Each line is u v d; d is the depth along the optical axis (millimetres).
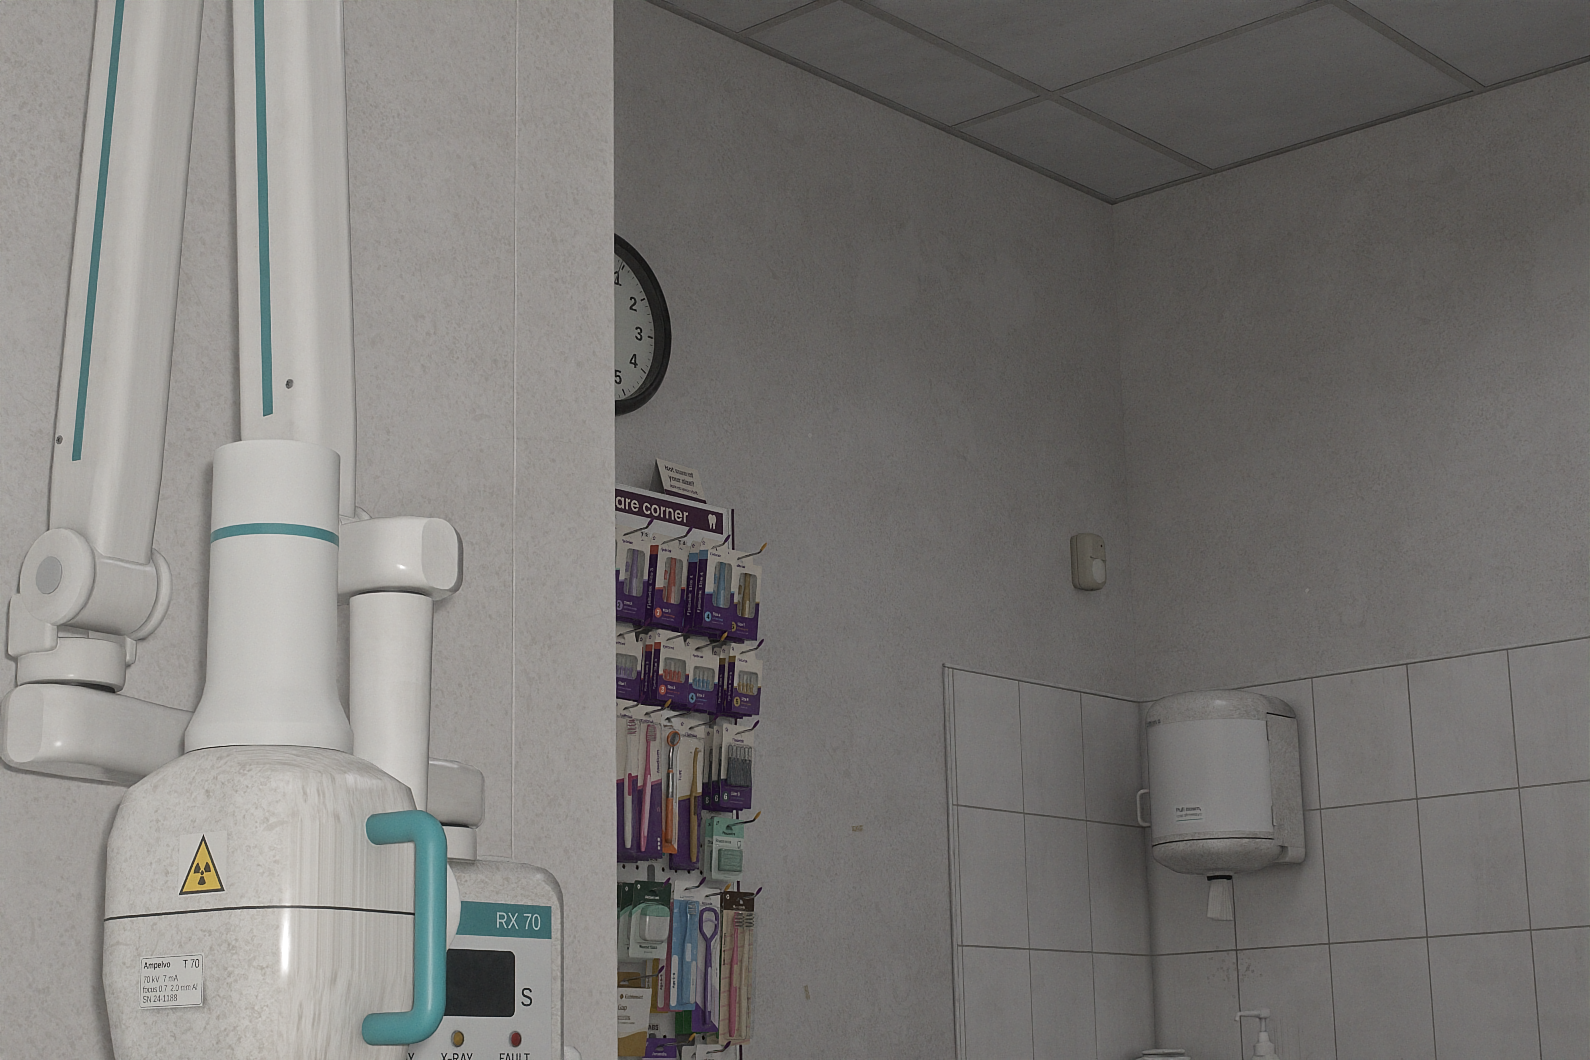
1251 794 4538
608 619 2155
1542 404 4465
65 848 1720
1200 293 5005
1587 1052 4215
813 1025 4079
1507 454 4496
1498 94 4620
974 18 4290
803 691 4198
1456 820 4444
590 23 2264
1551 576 4402
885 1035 4211
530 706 2070
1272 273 4896
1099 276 5108
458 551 1407
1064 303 4993
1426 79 4584
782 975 4043
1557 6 4282
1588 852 4269
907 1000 4269
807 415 4327
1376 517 4657
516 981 1882
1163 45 4415
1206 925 4759
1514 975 4325
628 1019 3615
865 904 4228
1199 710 4569
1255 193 4952
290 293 1462
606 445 2189
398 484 2002
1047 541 4811
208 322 1886
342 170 1508
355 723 1375
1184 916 4796
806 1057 4054
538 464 2123
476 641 2037
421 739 1378
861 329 4482
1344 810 4599
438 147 2096
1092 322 5059
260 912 1213
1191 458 4958
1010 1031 4458
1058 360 4943
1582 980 4241
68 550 1515
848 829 4227
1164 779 4591
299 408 1442
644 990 3639
